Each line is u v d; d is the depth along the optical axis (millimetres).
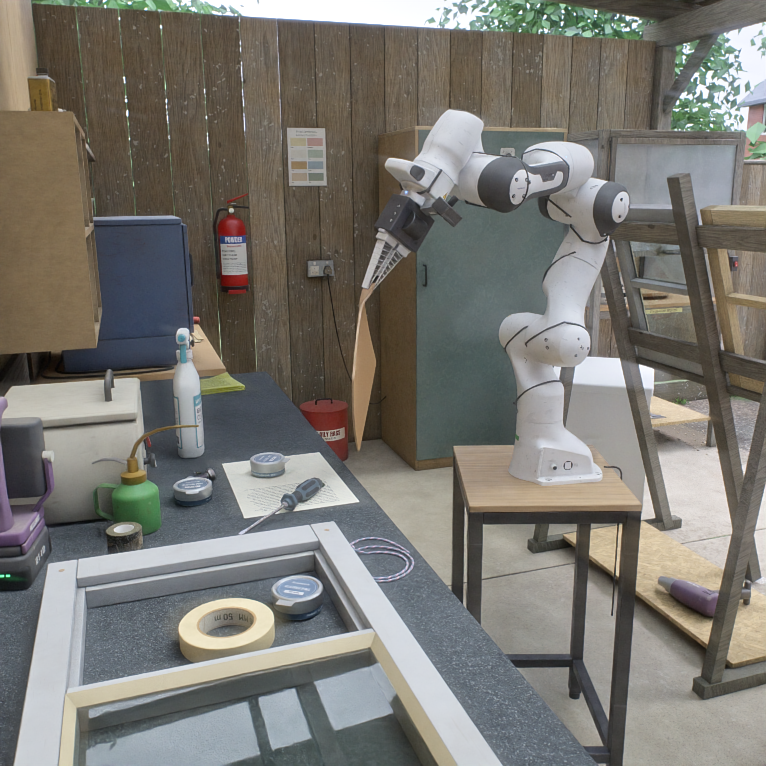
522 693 858
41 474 1143
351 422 4584
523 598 2810
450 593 1075
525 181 1414
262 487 1473
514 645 2518
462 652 936
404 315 4068
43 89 2260
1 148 1562
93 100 3767
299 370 4409
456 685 873
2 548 1085
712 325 2559
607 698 2249
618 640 1765
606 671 2376
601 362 3788
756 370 2447
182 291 2514
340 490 1454
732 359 2534
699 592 2561
